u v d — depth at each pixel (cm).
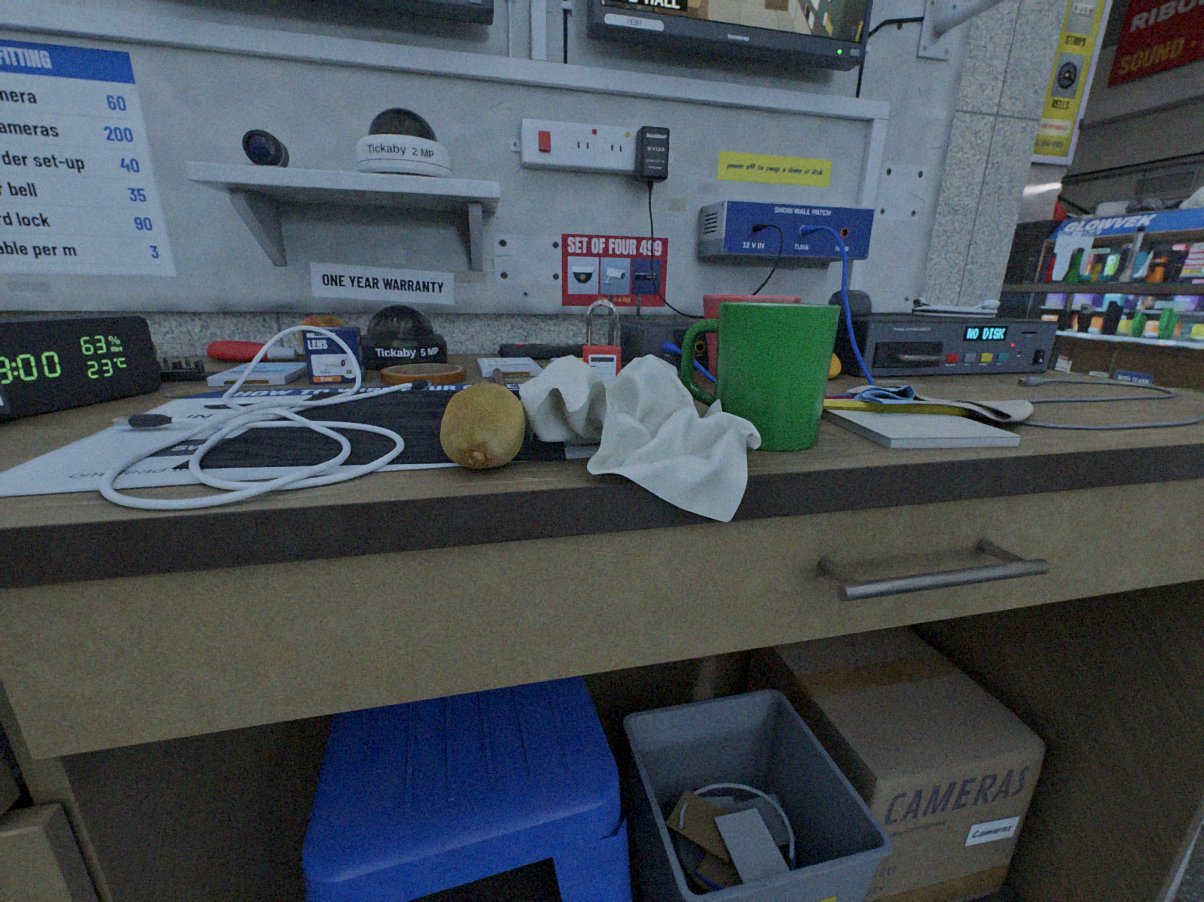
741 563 33.0
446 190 60.4
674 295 85.8
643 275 83.7
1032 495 37.3
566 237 79.3
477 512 27.3
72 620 24.7
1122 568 42.1
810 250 79.6
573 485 28.8
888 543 35.4
